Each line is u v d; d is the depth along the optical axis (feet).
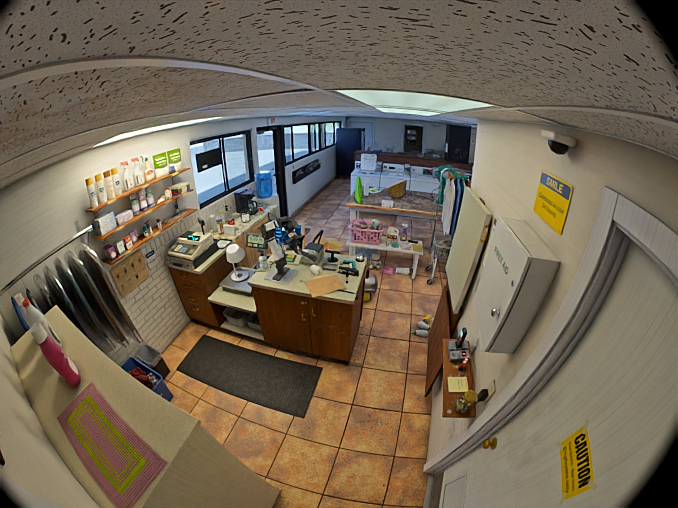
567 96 0.708
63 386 1.596
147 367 6.074
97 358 2.137
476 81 1.133
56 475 0.497
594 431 0.797
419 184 17.481
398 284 11.592
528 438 1.770
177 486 1.320
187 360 7.696
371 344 8.571
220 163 10.283
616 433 0.515
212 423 5.734
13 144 0.573
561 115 1.242
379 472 4.530
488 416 2.661
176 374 7.133
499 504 1.444
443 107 3.669
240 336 8.960
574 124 1.354
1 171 0.914
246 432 5.617
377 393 6.787
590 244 1.401
